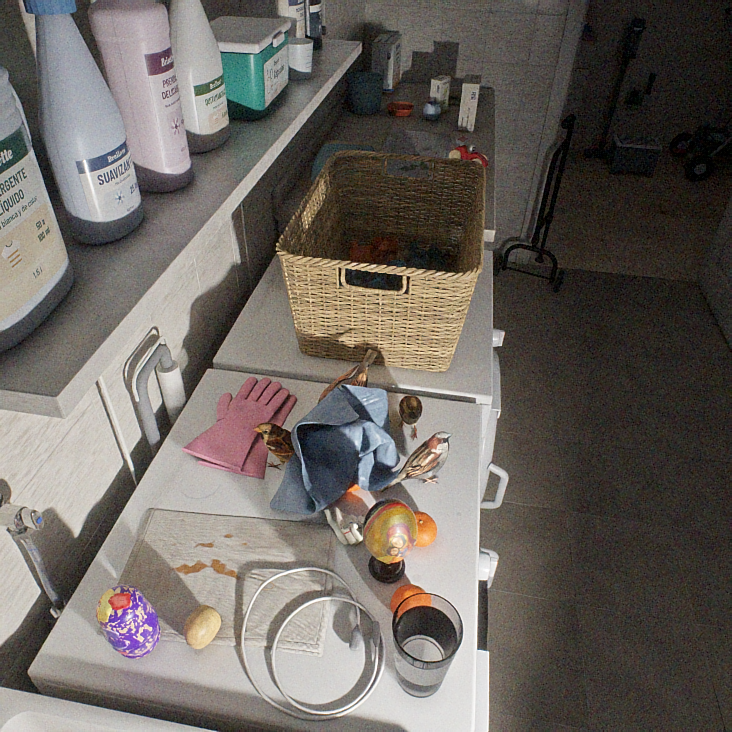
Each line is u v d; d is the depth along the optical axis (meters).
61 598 0.868
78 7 0.743
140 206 0.594
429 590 0.821
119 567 0.836
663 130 4.549
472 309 1.369
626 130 4.593
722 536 1.903
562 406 2.361
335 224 1.485
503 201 3.055
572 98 4.015
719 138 4.193
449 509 0.928
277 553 0.858
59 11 0.461
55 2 0.457
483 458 1.385
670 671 1.568
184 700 0.703
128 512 0.908
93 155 0.516
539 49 2.599
